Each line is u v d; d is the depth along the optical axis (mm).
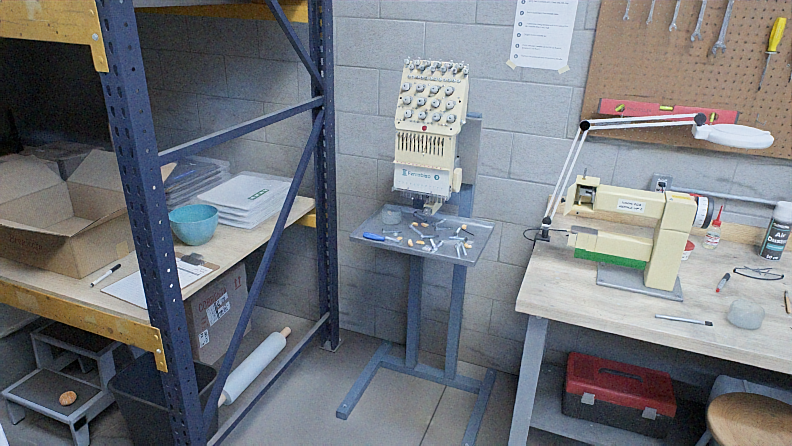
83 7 1196
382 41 2207
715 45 1736
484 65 2092
